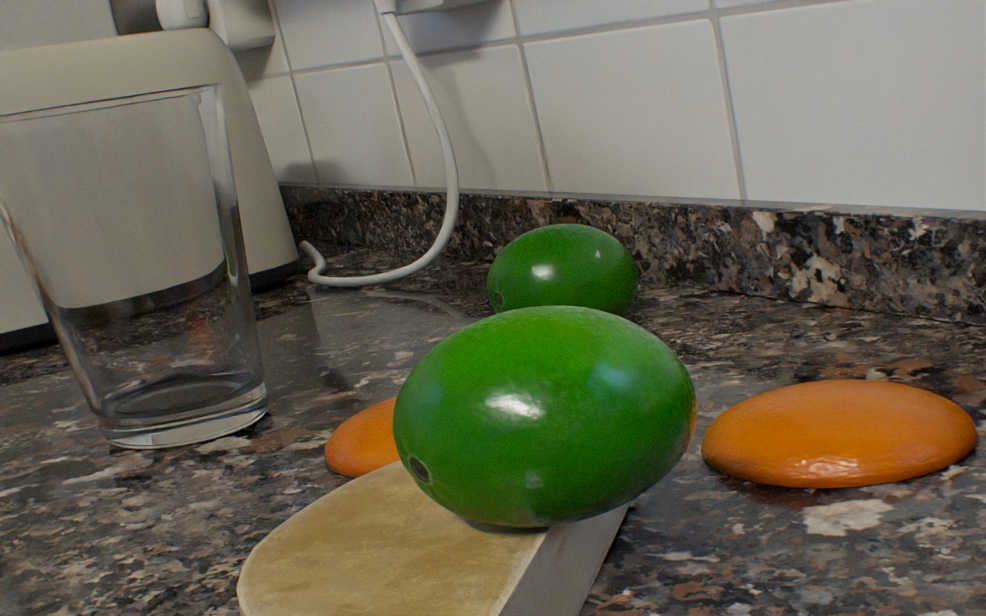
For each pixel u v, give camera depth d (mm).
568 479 232
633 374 237
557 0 617
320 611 235
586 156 644
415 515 278
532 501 235
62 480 416
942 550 273
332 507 293
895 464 315
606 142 625
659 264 592
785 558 281
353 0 791
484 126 715
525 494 234
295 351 563
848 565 273
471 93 714
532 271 487
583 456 231
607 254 494
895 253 468
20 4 932
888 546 280
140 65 660
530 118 673
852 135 491
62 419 498
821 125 503
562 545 264
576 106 635
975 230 433
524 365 235
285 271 733
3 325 635
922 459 317
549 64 642
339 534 273
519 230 685
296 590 247
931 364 411
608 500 242
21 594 321
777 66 511
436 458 238
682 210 564
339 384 493
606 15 590
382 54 784
